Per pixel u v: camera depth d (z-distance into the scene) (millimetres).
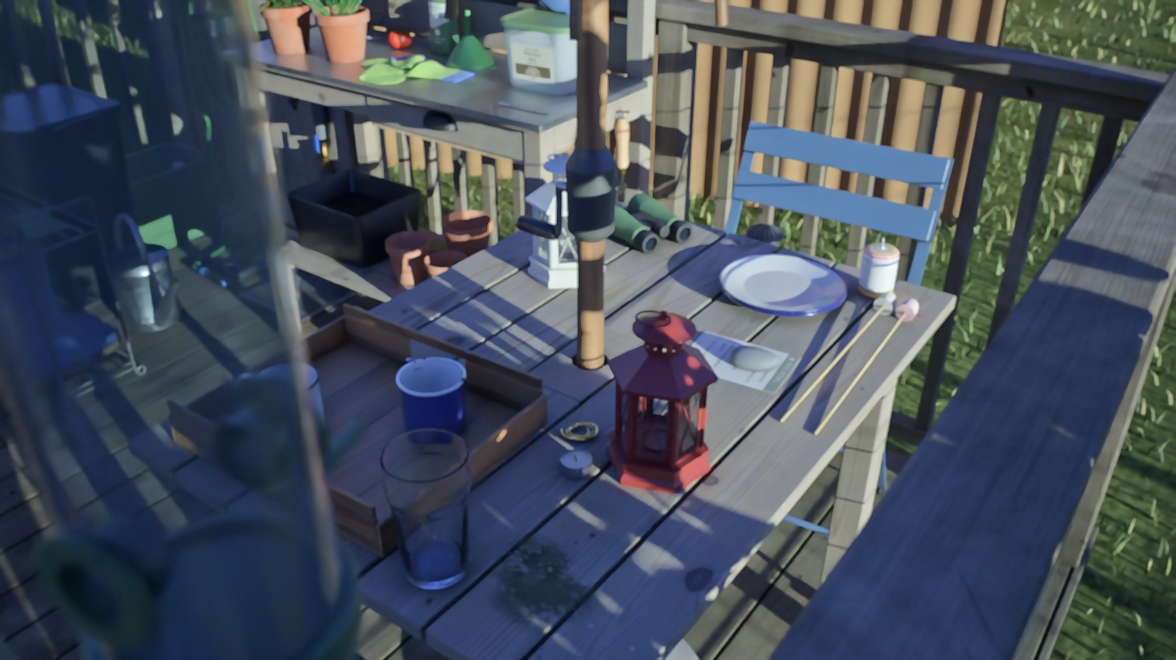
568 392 1307
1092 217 894
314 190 2754
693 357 1094
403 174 2950
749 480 1146
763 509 1101
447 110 2057
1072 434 601
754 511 1099
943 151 3531
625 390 1072
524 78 2116
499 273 1611
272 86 2422
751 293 1529
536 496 1122
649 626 952
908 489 556
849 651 454
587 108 1177
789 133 1957
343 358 1373
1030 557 507
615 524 1081
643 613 966
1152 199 933
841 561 507
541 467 1168
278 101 3088
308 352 1353
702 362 1104
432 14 2364
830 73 2023
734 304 1518
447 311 1506
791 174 3729
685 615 964
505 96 2095
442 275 1605
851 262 2175
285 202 3291
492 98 2083
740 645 1863
